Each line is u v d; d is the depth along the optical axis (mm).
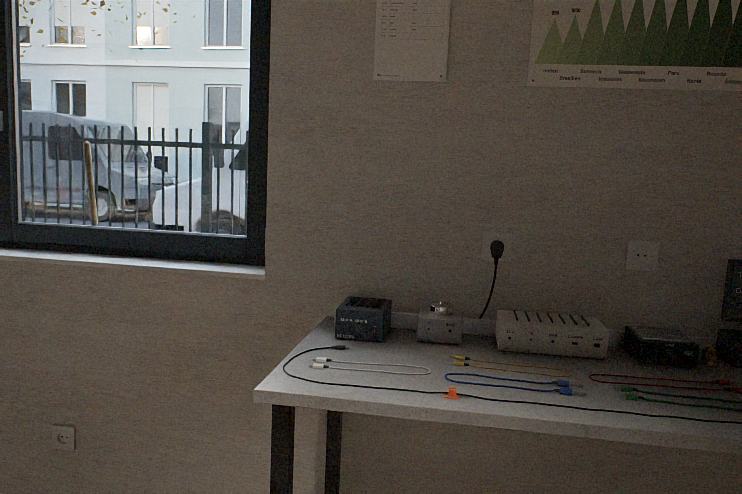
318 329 1700
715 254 1660
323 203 1817
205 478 1996
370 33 1733
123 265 1934
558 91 1672
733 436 1099
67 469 2076
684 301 1689
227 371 1936
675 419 1167
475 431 1830
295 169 1818
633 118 1650
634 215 1681
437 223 1771
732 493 1733
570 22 1639
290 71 1783
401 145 1759
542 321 1577
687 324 1695
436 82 1721
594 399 1254
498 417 1150
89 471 2063
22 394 2067
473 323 1715
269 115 1810
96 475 2061
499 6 1669
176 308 1936
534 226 1728
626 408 1212
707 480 1739
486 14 1677
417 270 1797
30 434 2082
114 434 2030
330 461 1842
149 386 1986
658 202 1667
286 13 1764
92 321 1990
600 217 1696
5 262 2014
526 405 1203
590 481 1794
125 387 2001
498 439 1822
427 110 1735
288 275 1863
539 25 1652
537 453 1809
